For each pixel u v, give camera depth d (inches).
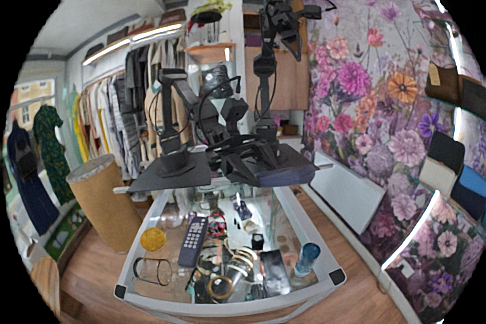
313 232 12.82
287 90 57.92
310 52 50.39
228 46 31.92
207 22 31.82
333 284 7.61
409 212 21.03
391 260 23.39
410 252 17.79
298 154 28.94
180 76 15.99
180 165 23.96
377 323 12.11
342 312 20.70
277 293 12.65
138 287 27.08
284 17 8.59
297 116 74.77
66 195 33.29
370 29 20.20
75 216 39.58
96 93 35.73
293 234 51.08
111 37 32.34
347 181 41.55
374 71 25.94
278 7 9.19
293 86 57.62
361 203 35.58
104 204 31.46
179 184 20.11
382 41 18.90
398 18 10.00
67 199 33.26
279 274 15.05
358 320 16.26
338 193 46.30
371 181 33.90
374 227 32.61
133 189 18.56
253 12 40.88
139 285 27.88
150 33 40.65
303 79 57.01
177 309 6.14
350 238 42.42
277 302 7.13
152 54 38.17
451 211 8.59
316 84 53.43
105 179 32.29
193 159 27.78
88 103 34.24
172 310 5.96
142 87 43.51
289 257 42.07
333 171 48.32
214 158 10.67
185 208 55.47
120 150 48.64
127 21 35.77
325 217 57.07
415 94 16.40
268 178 9.08
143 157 54.43
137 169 57.33
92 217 28.45
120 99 42.14
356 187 37.66
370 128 33.02
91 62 35.72
